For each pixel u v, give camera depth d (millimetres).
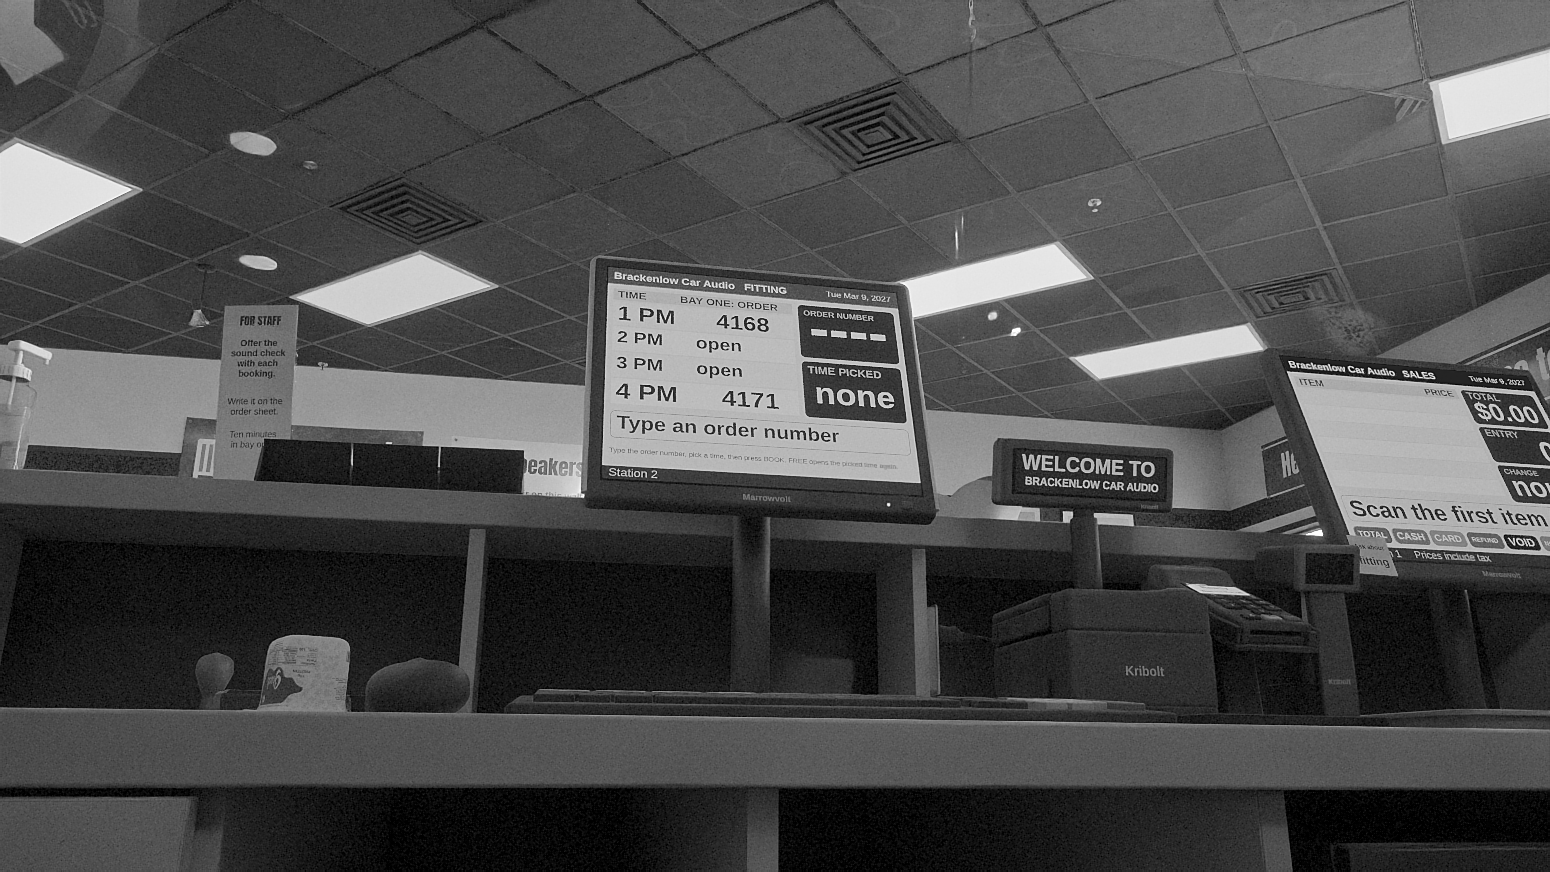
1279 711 1218
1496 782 725
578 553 1500
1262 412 9299
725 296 1328
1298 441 1427
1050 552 1476
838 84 4907
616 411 1219
